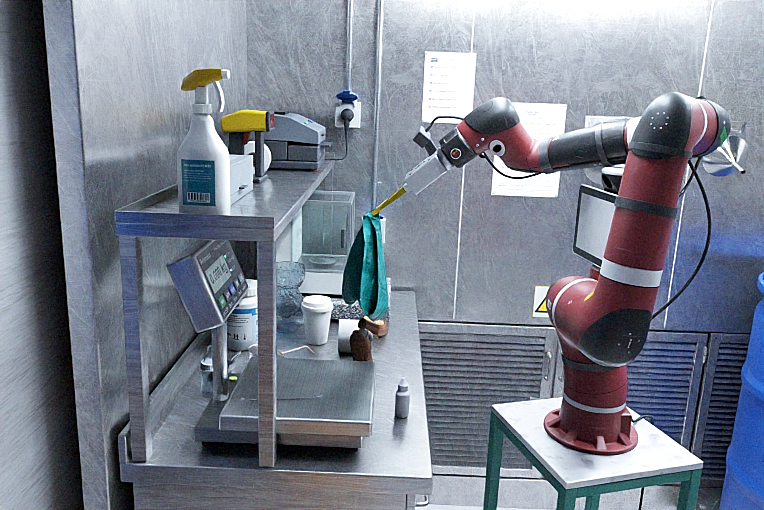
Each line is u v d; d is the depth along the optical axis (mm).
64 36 1049
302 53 2249
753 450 2124
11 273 1091
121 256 1176
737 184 2326
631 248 1182
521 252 2401
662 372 2504
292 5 2212
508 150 1508
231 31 2031
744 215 2352
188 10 1607
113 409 1255
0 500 1086
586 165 1443
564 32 2215
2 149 1052
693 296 2427
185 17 1586
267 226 1152
